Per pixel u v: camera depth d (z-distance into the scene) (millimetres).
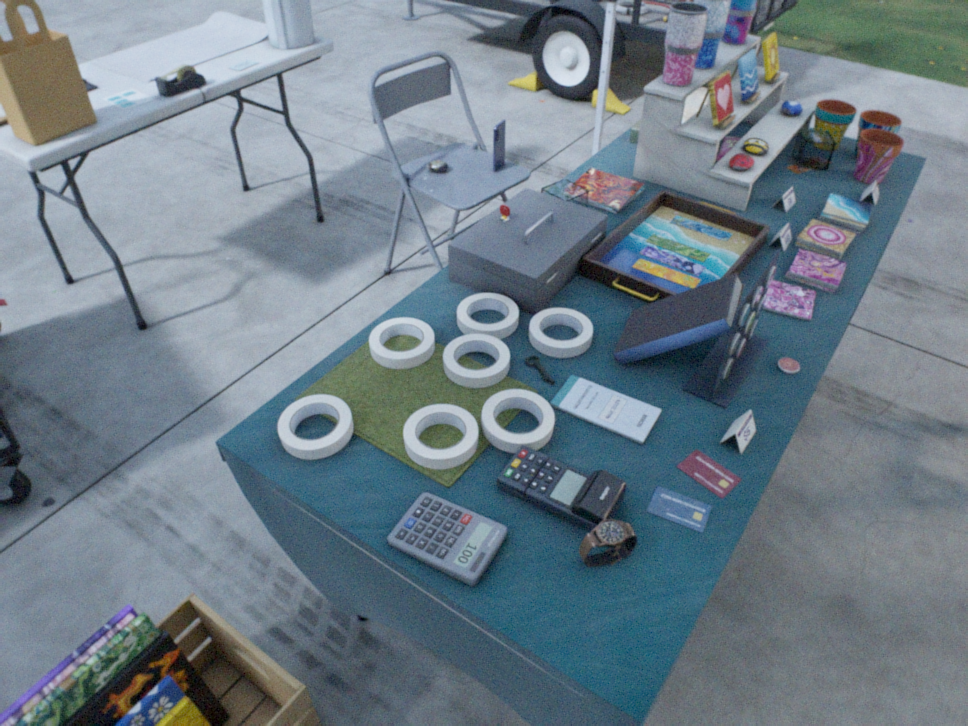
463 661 1183
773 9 4117
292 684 1331
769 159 1749
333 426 1178
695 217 1671
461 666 1288
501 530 1003
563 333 1361
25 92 1905
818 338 1354
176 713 1335
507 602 941
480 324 1340
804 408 1213
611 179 1795
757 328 1376
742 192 1688
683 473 1106
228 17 2783
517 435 1129
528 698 1049
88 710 1243
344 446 1145
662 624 917
